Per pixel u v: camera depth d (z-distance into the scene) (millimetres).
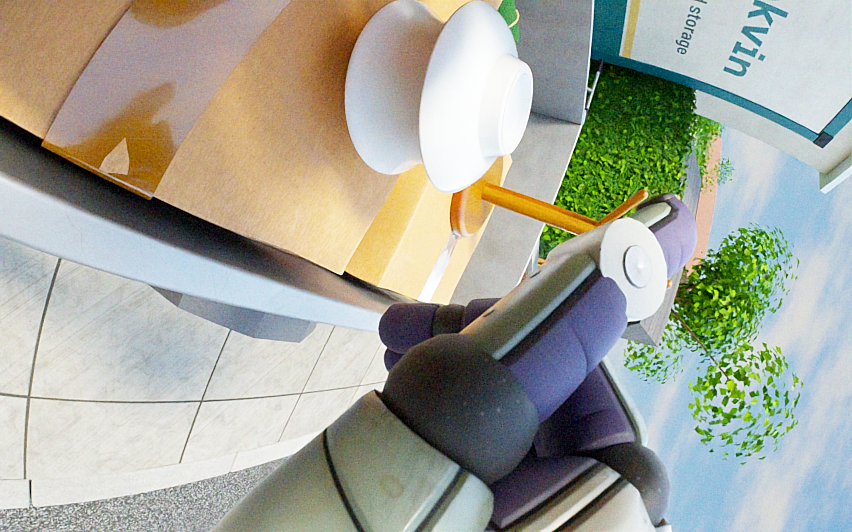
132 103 82
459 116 126
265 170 147
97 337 591
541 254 2262
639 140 1845
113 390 651
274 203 160
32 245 60
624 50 1721
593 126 1991
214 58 101
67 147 68
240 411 1159
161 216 142
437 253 479
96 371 598
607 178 1858
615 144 1899
